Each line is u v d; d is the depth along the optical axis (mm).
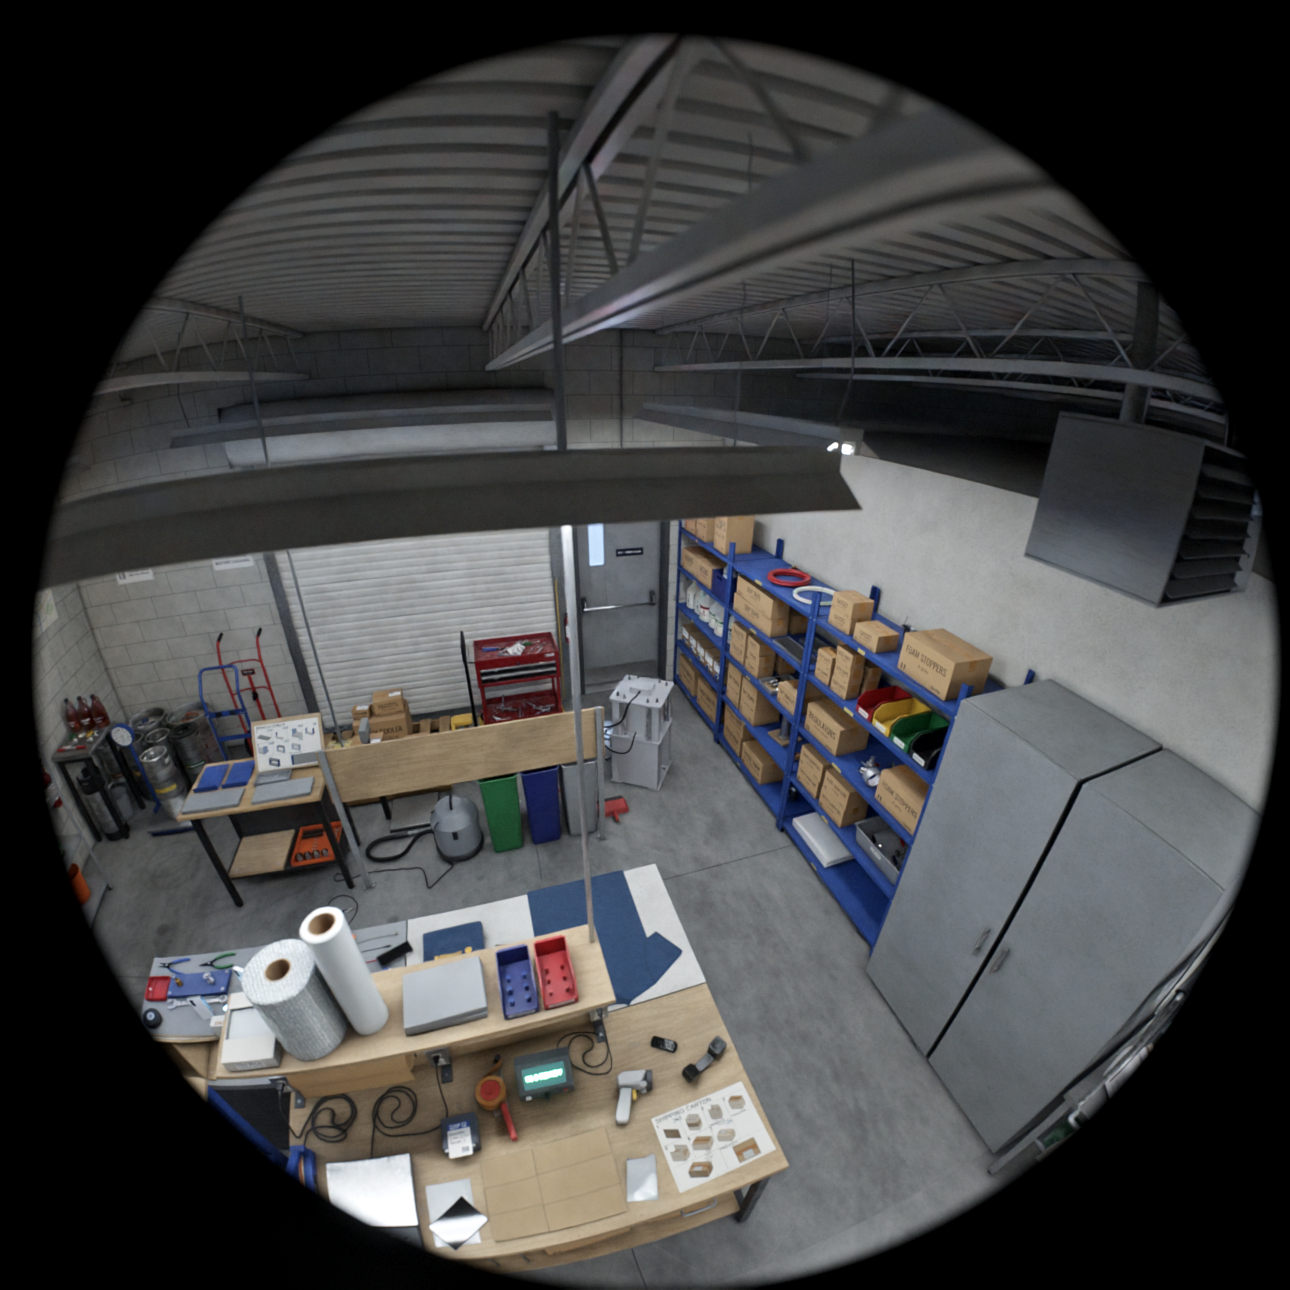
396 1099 1759
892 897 3022
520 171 1101
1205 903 1322
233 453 3698
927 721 2993
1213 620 1700
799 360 2759
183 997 1961
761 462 1124
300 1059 1338
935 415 5947
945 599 2994
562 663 5738
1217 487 1065
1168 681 1900
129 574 4069
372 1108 1718
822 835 3985
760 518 4852
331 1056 1367
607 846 4101
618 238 1717
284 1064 1323
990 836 2169
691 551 5435
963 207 283
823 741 3593
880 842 3413
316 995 1308
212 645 4578
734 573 4698
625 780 4731
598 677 6233
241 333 3379
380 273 2038
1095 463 1223
